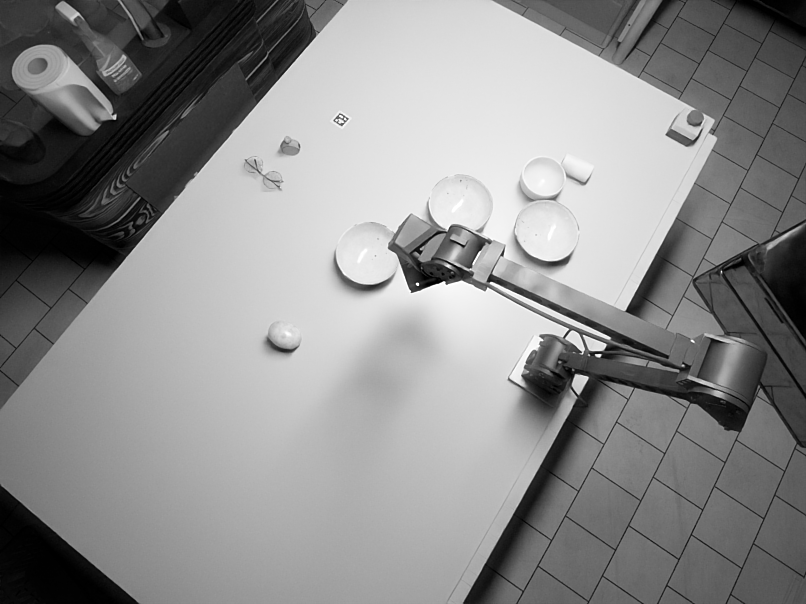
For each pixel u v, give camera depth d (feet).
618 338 2.043
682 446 5.828
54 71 3.401
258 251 3.895
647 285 6.362
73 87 3.465
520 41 4.461
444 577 3.288
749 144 6.942
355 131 4.192
